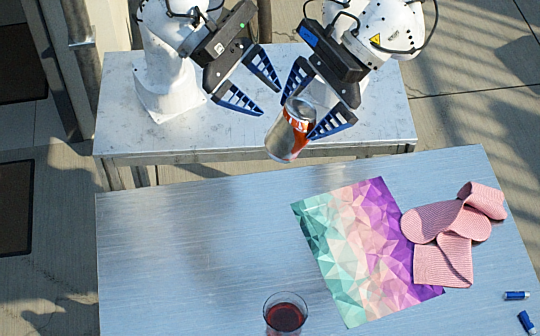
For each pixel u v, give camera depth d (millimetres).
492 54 2855
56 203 2400
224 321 1250
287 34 2914
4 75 2770
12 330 2108
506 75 2781
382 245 1345
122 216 1384
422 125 2616
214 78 1045
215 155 1477
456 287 1287
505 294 1267
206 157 1481
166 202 1405
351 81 969
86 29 2041
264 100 1534
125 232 1362
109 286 1290
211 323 1247
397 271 1310
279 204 1403
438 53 2853
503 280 1297
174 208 1396
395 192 1421
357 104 1029
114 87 1559
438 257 1324
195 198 1411
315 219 1381
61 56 2211
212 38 973
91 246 2297
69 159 2516
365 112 1514
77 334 2106
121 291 1284
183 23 1011
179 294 1282
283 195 1416
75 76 2296
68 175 2473
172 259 1326
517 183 2454
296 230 1366
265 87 1558
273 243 1348
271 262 1323
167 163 1490
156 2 1009
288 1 3044
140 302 1271
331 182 1436
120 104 1527
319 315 1257
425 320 1249
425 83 2748
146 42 1362
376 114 1511
